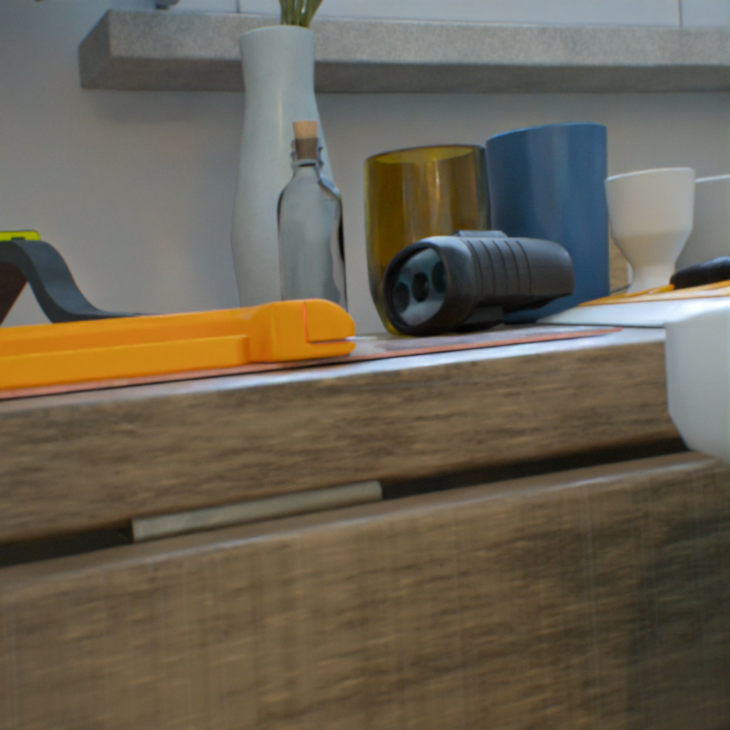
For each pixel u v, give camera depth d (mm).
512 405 296
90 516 248
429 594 257
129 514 252
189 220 991
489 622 264
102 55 876
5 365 310
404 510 258
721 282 537
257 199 779
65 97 947
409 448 282
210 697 235
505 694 266
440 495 275
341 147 1055
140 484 253
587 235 747
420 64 969
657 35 1077
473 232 628
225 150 1006
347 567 248
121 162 966
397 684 253
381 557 252
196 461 259
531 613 269
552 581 272
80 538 296
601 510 278
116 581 227
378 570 252
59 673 222
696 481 291
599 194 755
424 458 284
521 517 268
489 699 264
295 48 789
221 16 891
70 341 346
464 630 261
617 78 1115
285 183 777
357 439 276
